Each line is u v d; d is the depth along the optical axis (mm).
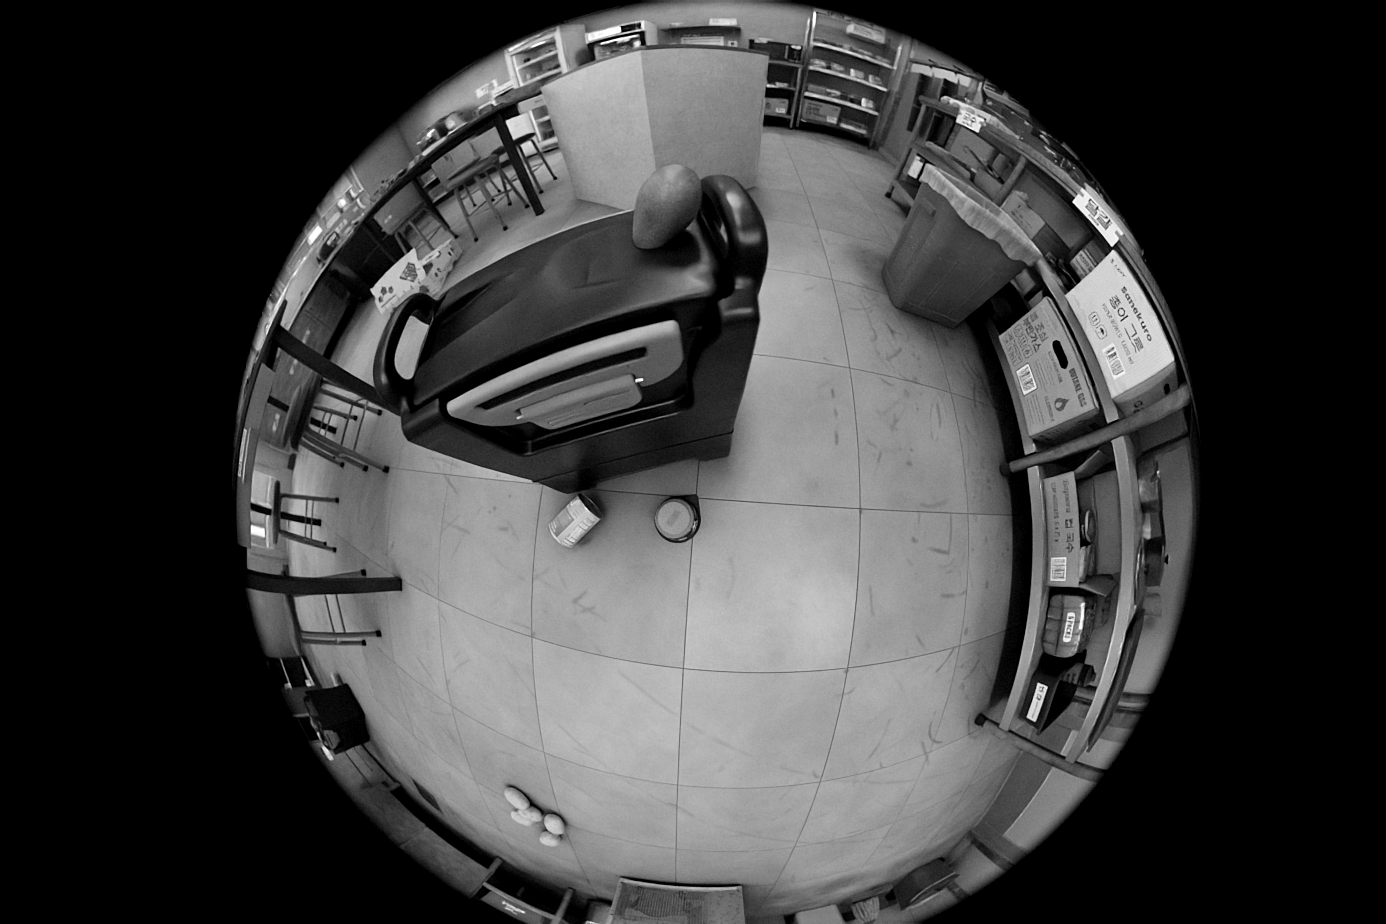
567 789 443
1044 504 465
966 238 385
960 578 583
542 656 540
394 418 673
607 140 510
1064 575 358
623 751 491
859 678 537
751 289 209
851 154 1235
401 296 689
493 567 581
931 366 713
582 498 568
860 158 1221
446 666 507
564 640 552
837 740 499
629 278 203
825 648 556
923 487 633
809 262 792
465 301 219
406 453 642
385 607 523
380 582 455
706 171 716
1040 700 282
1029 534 603
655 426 383
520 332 195
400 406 184
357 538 566
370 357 769
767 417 663
